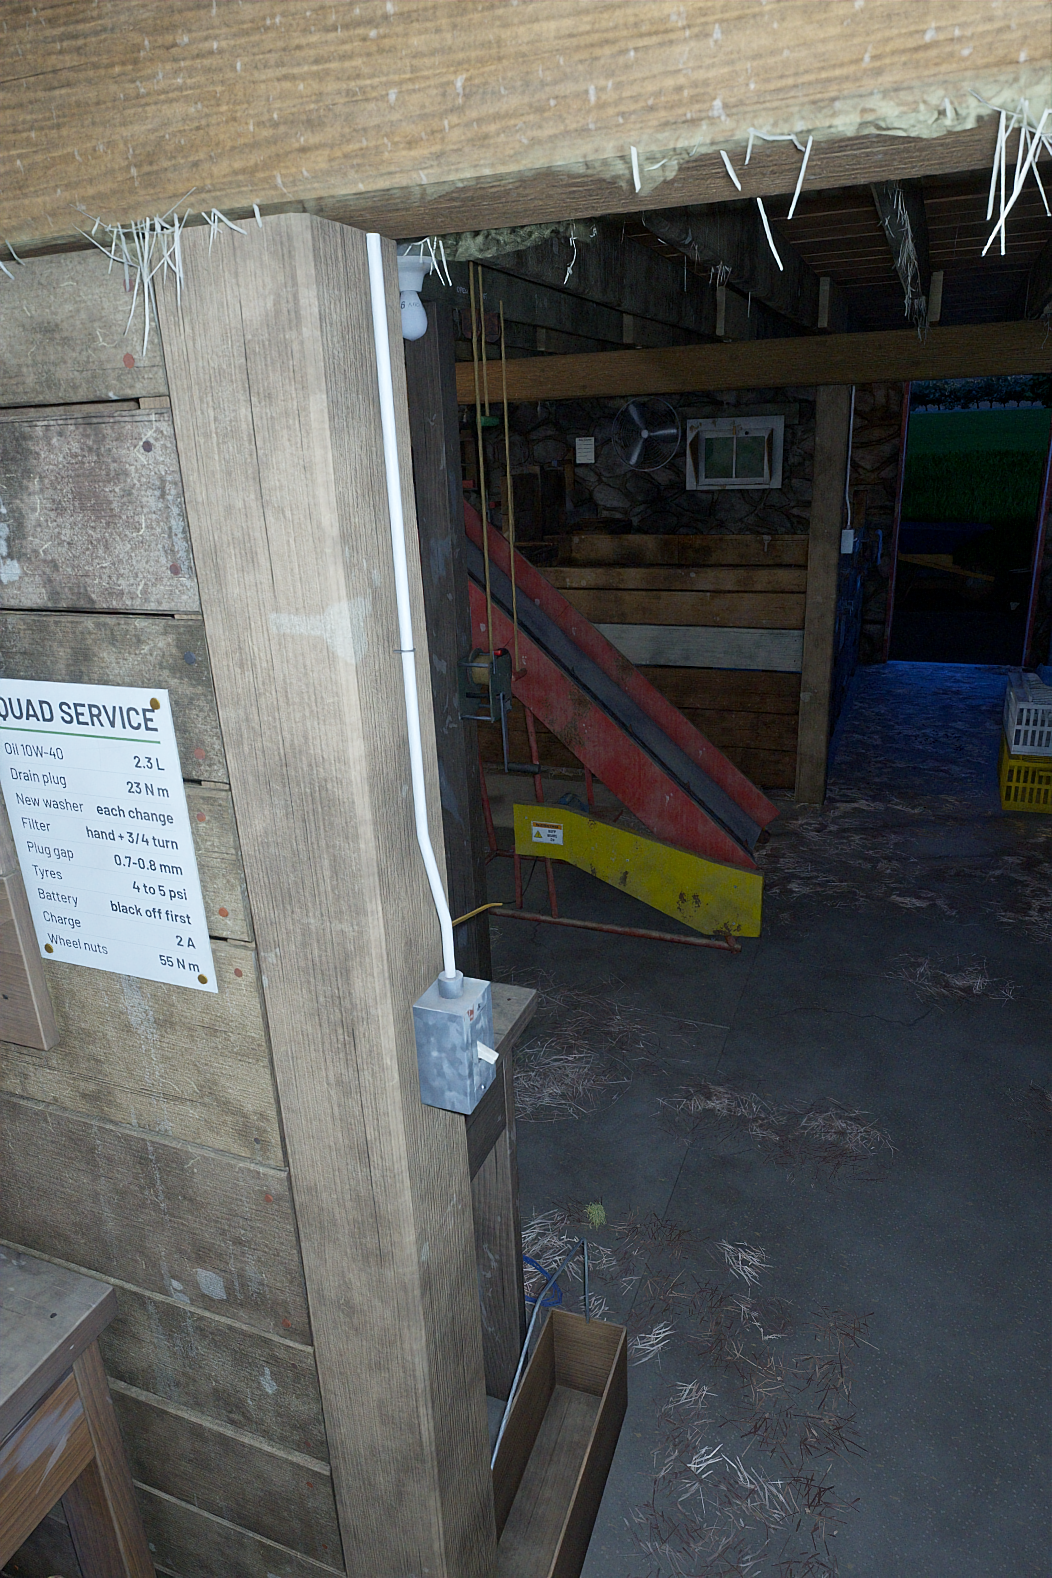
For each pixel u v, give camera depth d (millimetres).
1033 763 4518
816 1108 2673
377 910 788
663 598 4773
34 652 843
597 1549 1642
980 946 3451
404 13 540
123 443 736
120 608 789
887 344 4017
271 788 780
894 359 4025
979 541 13944
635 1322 2056
